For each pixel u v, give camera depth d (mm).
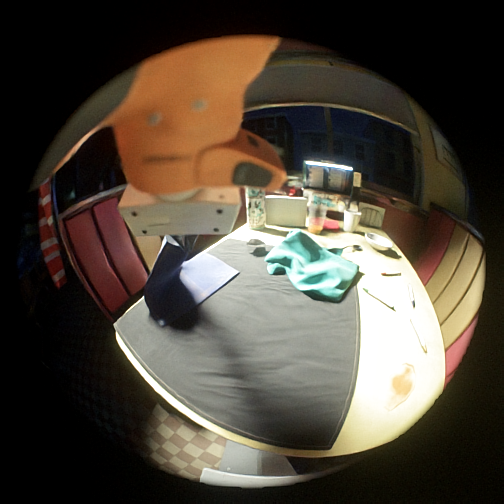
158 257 223
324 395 106
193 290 282
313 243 358
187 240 208
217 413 97
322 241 463
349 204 610
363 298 236
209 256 396
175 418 373
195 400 109
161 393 108
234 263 367
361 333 173
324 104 404
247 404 110
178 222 136
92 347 592
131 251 545
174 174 67
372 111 265
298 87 380
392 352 122
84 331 689
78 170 1329
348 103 318
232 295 273
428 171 251
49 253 157
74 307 896
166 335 192
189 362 157
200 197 118
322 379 127
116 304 470
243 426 82
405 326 150
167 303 249
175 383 126
